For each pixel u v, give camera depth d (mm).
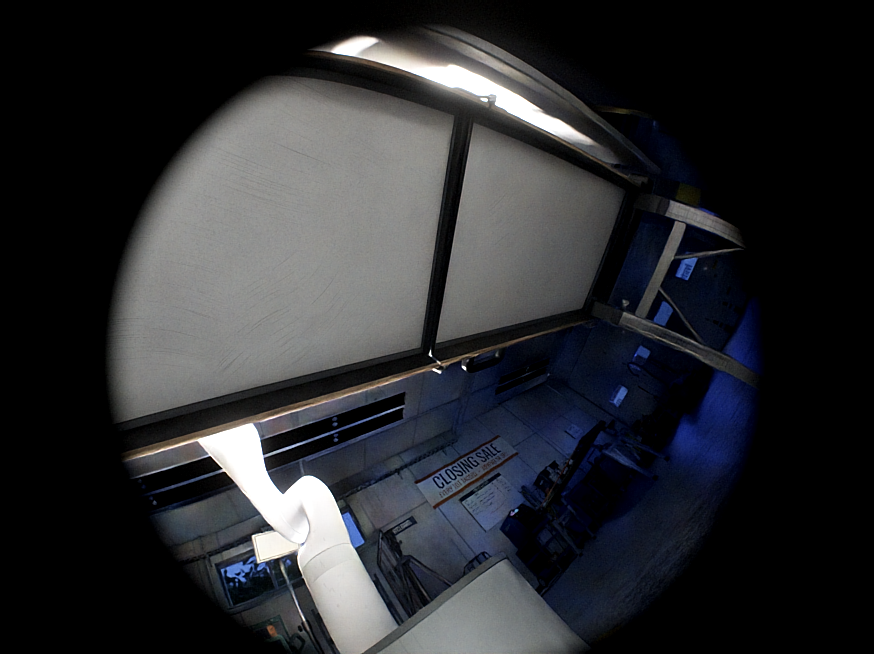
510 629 205
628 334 7204
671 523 962
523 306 736
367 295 446
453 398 6614
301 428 3754
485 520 5286
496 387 7489
